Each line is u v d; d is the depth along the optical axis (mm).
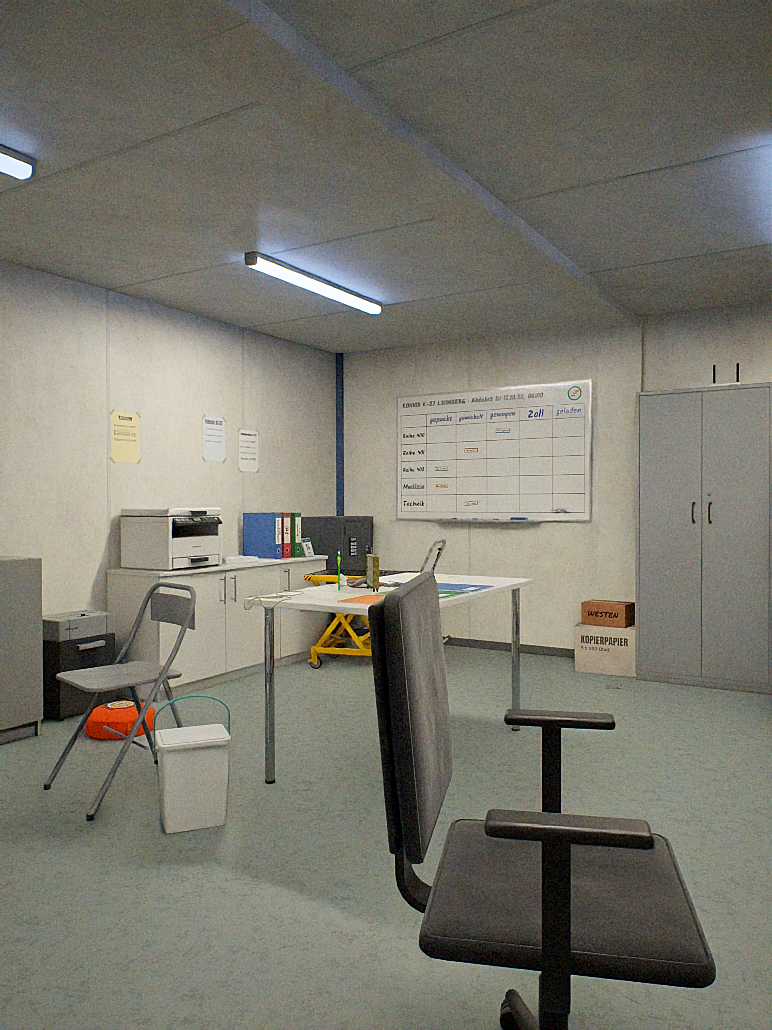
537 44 2125
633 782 3082
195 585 4549
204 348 5222
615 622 5019
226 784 2684
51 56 2174
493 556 5841
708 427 4603
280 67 2109
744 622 4516
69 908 2138
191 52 2037
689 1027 1646
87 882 2285
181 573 4439
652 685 4704
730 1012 1694
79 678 2936
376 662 1227
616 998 1743
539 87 2346
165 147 2733
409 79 2299
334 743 3594
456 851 1467
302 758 3385
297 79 2169
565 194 3164
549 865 1092
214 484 5309
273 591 5157
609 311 4831
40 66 2224
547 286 4265
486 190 3111
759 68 2247
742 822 2695
